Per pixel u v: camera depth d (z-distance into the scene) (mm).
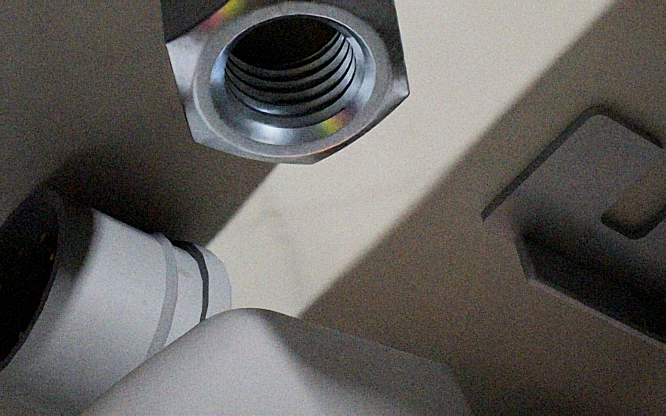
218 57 196
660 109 232
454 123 229
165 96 220
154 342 210
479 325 255
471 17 218
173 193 231
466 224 241
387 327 253
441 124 229
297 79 213
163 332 210
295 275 243
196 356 77
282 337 84
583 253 245
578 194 238
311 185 233
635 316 246
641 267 249
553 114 230
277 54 218
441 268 246
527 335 258
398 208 238
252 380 76
